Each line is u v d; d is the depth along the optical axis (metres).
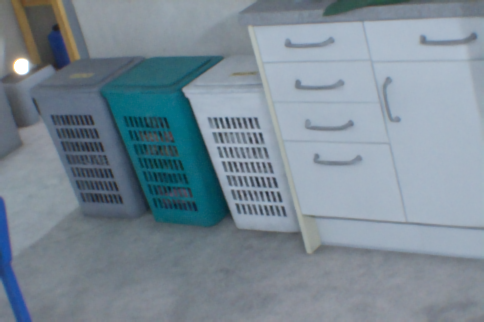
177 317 3.844
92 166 4.632
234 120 4.223
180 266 4.176
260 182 4.155
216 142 4.276
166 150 4.407
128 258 4.343
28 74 6.149
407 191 3.658
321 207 3.893
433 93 3.440
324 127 3.672
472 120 3.405
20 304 2.718
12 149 5.771
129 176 4.593
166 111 4.228
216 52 4.480
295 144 3.833
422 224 3.769
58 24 6.342
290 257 4.029
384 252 3.894
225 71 4.167
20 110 6.063
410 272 3.731
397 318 3.503
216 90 4.035
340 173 3.780
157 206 4.609
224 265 4.098
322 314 3.632
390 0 3.351
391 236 3.865
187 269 4.141
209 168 4.361
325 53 3.597
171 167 4.434
